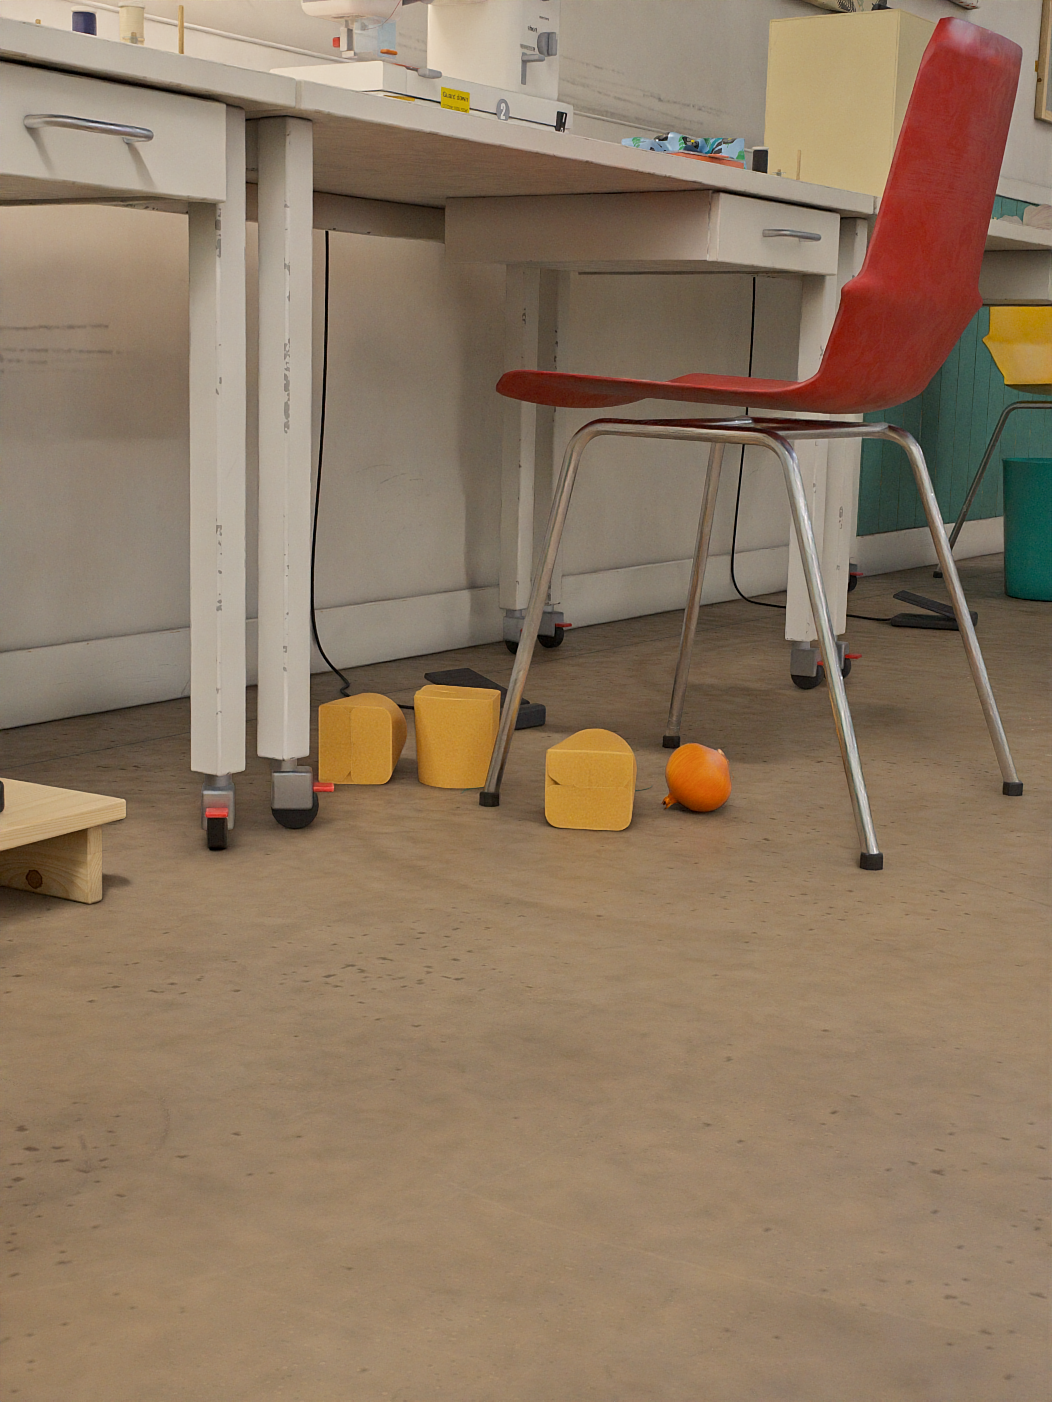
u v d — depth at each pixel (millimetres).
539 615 2144
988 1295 1055
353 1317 1011
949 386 5029
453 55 2528
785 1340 1000
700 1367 970
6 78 1594
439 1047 1409
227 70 1778
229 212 1857
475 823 2096
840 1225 1135
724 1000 1531
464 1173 1193
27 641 2578
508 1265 1073
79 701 2647
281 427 1962
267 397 1967
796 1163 1221
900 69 3310
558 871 1906
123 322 2655
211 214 1849
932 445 4982
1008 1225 1142
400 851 1968
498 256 2779
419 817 2116
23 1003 1483
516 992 1537
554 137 2218
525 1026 1459
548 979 1571
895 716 2817
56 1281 1043
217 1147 1222
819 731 2684
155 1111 1278
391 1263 1072
